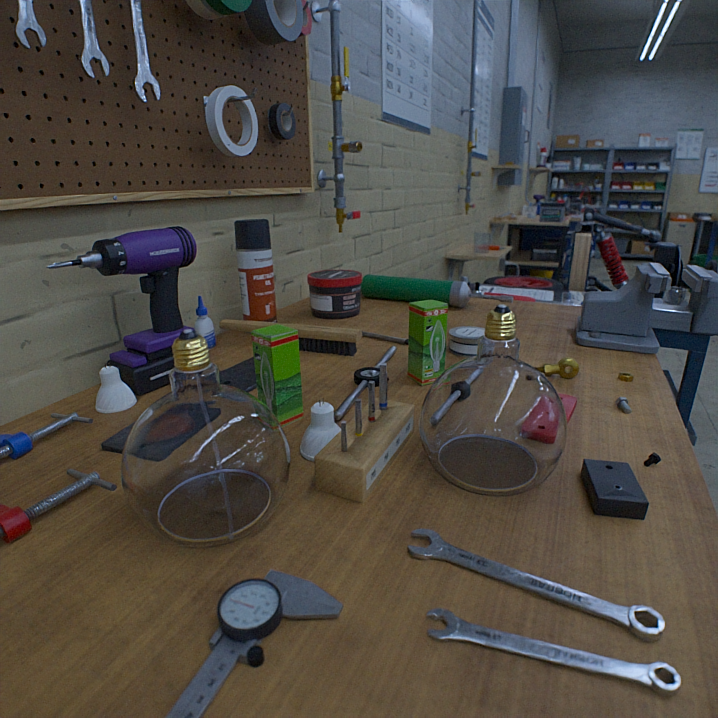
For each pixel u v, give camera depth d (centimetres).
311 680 24.6
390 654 26.0
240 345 79.7
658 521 35.7
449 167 213.1
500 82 297.7
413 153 167.8
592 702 22.8
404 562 32.8
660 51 572.7
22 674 24.4
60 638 26.8
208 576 31.7
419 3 152.5
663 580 30.1
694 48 636.2
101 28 54.7
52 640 26.6
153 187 66.1
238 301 91.2
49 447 48.3
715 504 168.8
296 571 32.1
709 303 69.5
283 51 88.1
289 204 102.1
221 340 82.5
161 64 63.7
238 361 72.3
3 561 32.6
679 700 22.5
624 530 35.0
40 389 57.5
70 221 58.0
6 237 51.2
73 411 56.4
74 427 52.5
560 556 32.8
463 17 203.0
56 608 28.9
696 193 697.6
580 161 755.8
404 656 25.9
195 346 32.9
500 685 24.0
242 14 76.4
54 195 53.3
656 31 513.4
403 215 167.2
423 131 173.2
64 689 23.7
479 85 244.3
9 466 44.7
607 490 37.0
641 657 25.0
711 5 579.6
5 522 33.7
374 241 146.9
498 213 352.2
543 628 27.2
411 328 62.0
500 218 320.1
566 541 34.2
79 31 52.3
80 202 56.1
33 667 24.9
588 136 738.3
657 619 26.5
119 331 67.3
